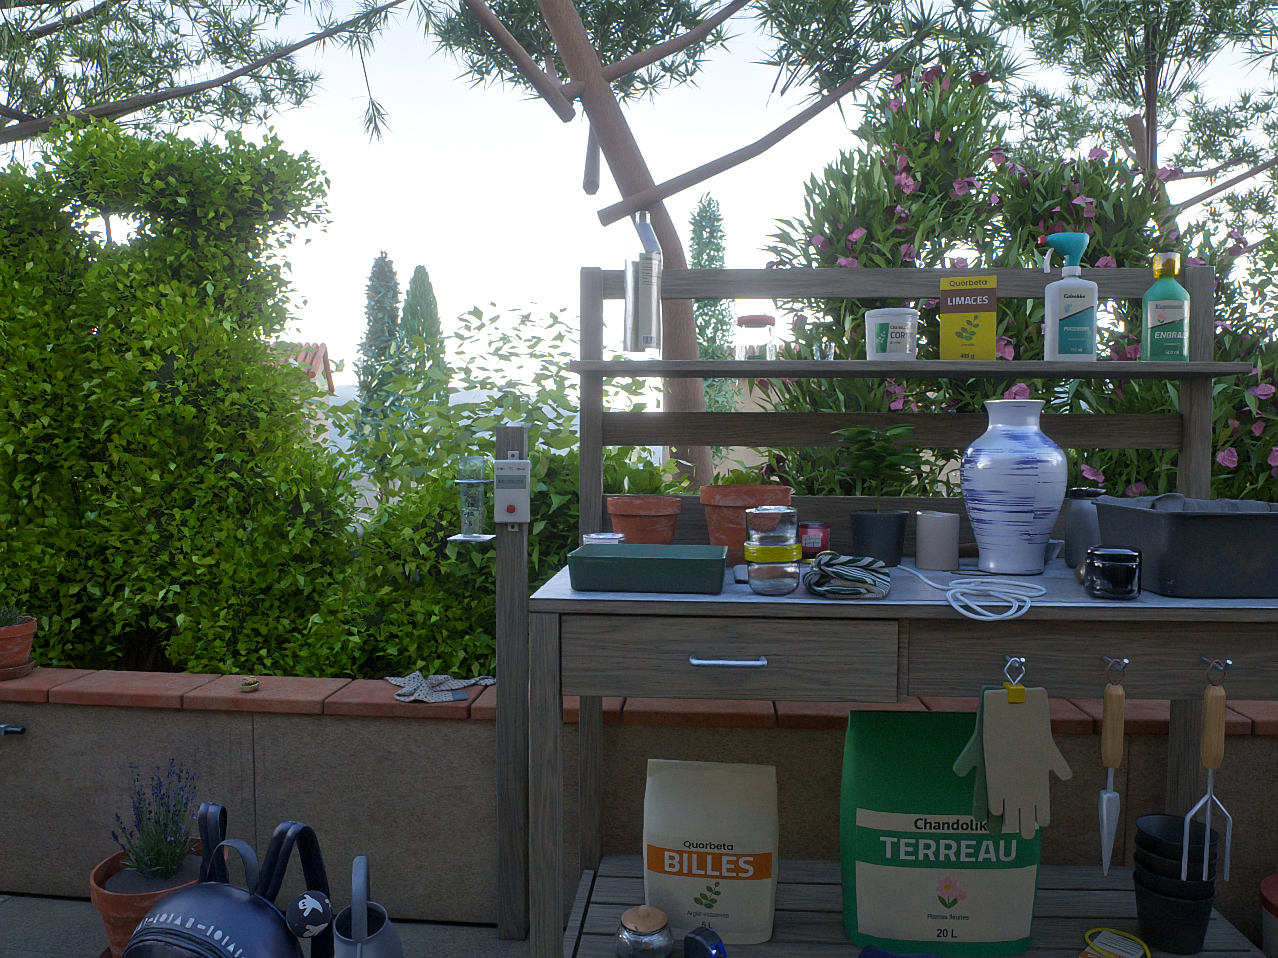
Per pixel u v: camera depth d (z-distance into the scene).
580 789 1.781
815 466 2.311
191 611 2.457
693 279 1.757
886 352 1.622
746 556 1.291
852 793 1.477
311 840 1.296
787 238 2.422
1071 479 2.281
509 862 1.826
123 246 2.616
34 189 2.815
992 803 1.201
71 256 2.663
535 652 1.261
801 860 1.789
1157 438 1.705
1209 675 1.219
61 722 1.949
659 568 1.291
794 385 2.553
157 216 2.726
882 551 1.583
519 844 1.823
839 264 2.294
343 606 2.436
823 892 1.658
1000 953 1.439
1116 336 2.787
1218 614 1.194
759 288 1.749
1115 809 1.187
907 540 1.746
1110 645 1.227
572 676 1.265
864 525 1.589
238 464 2.411
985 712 1.199
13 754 1.961
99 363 2.498
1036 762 1.195
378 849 1.908
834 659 1.238
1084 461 2.425
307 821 1.917
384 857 1.907
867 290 1.734
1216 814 1.781
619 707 1.863
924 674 1.246
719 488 1.555
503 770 1.820
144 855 1.683
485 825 1.889
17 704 1.956
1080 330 1.610
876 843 1.448
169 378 2.482
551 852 1.270
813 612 1.232
